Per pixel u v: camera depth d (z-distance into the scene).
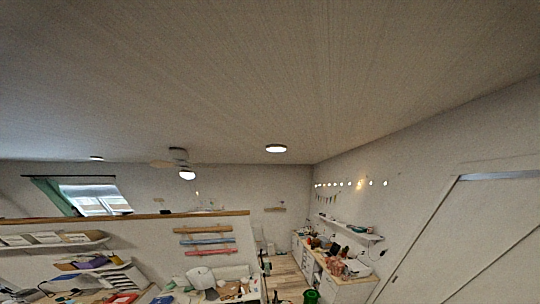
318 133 1.478
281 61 0.628
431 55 0.609
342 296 2.019
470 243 1.050
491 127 0.881
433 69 0.682
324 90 0.821
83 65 0.635
